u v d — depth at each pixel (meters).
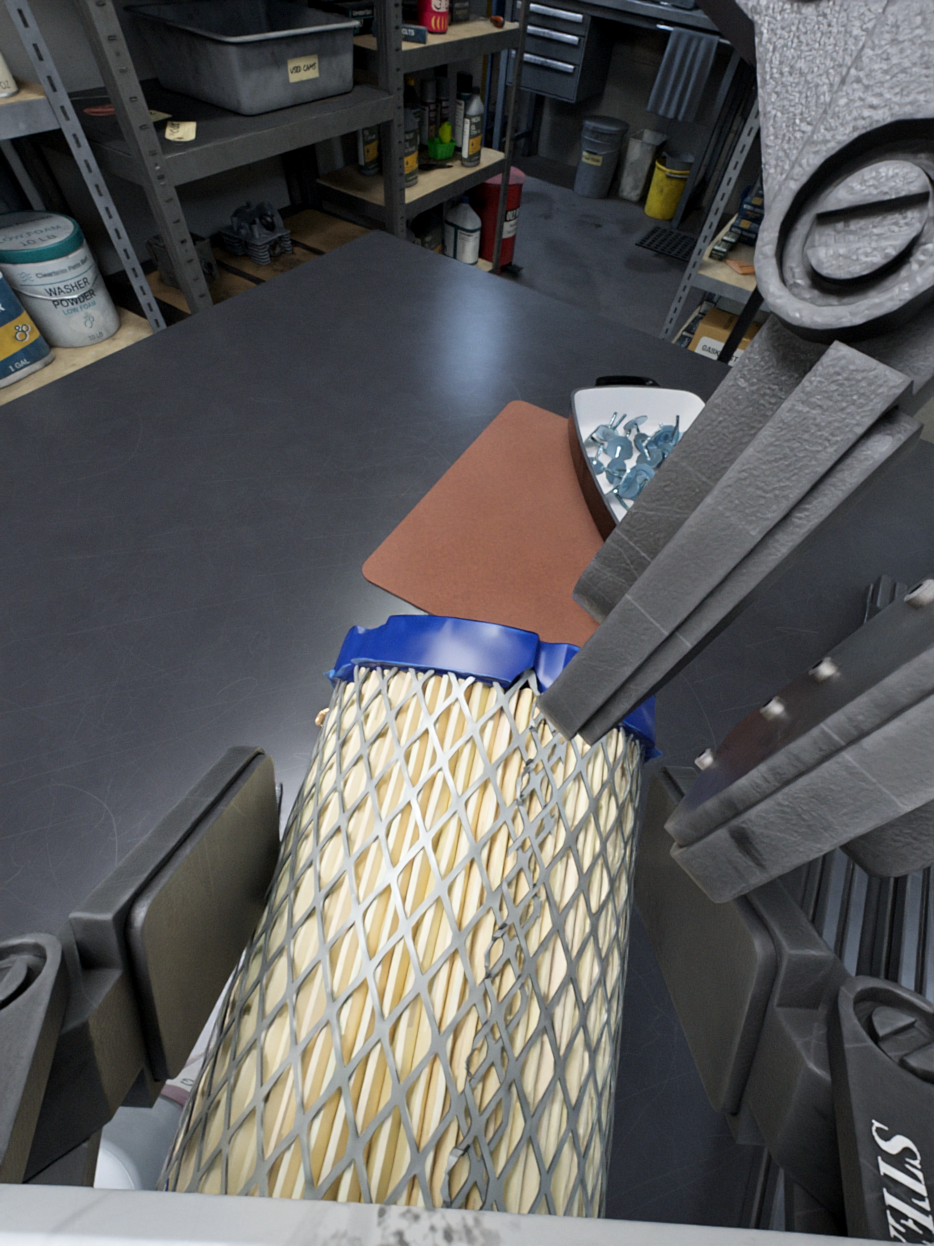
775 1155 0.054
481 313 0.929
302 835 0.090
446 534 0.615
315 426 0.711
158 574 0.550
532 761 0.084
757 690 0.536
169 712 0.467
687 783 0.084
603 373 0.853
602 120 3.273
